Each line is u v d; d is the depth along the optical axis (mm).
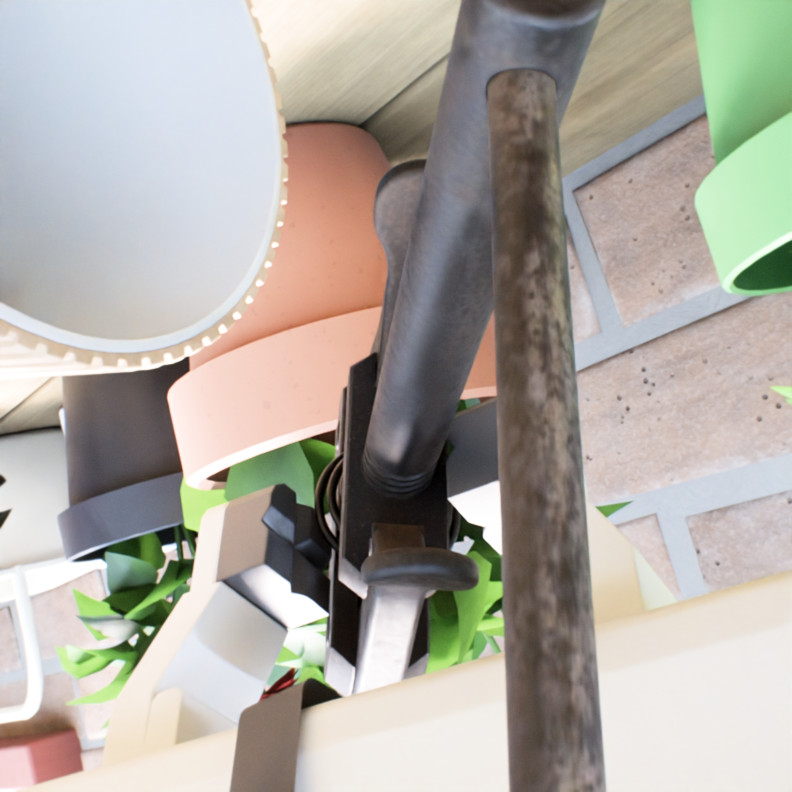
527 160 78
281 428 299
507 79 82
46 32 217
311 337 300
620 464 471
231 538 165
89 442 493
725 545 437
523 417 68
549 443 67
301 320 310
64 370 163
